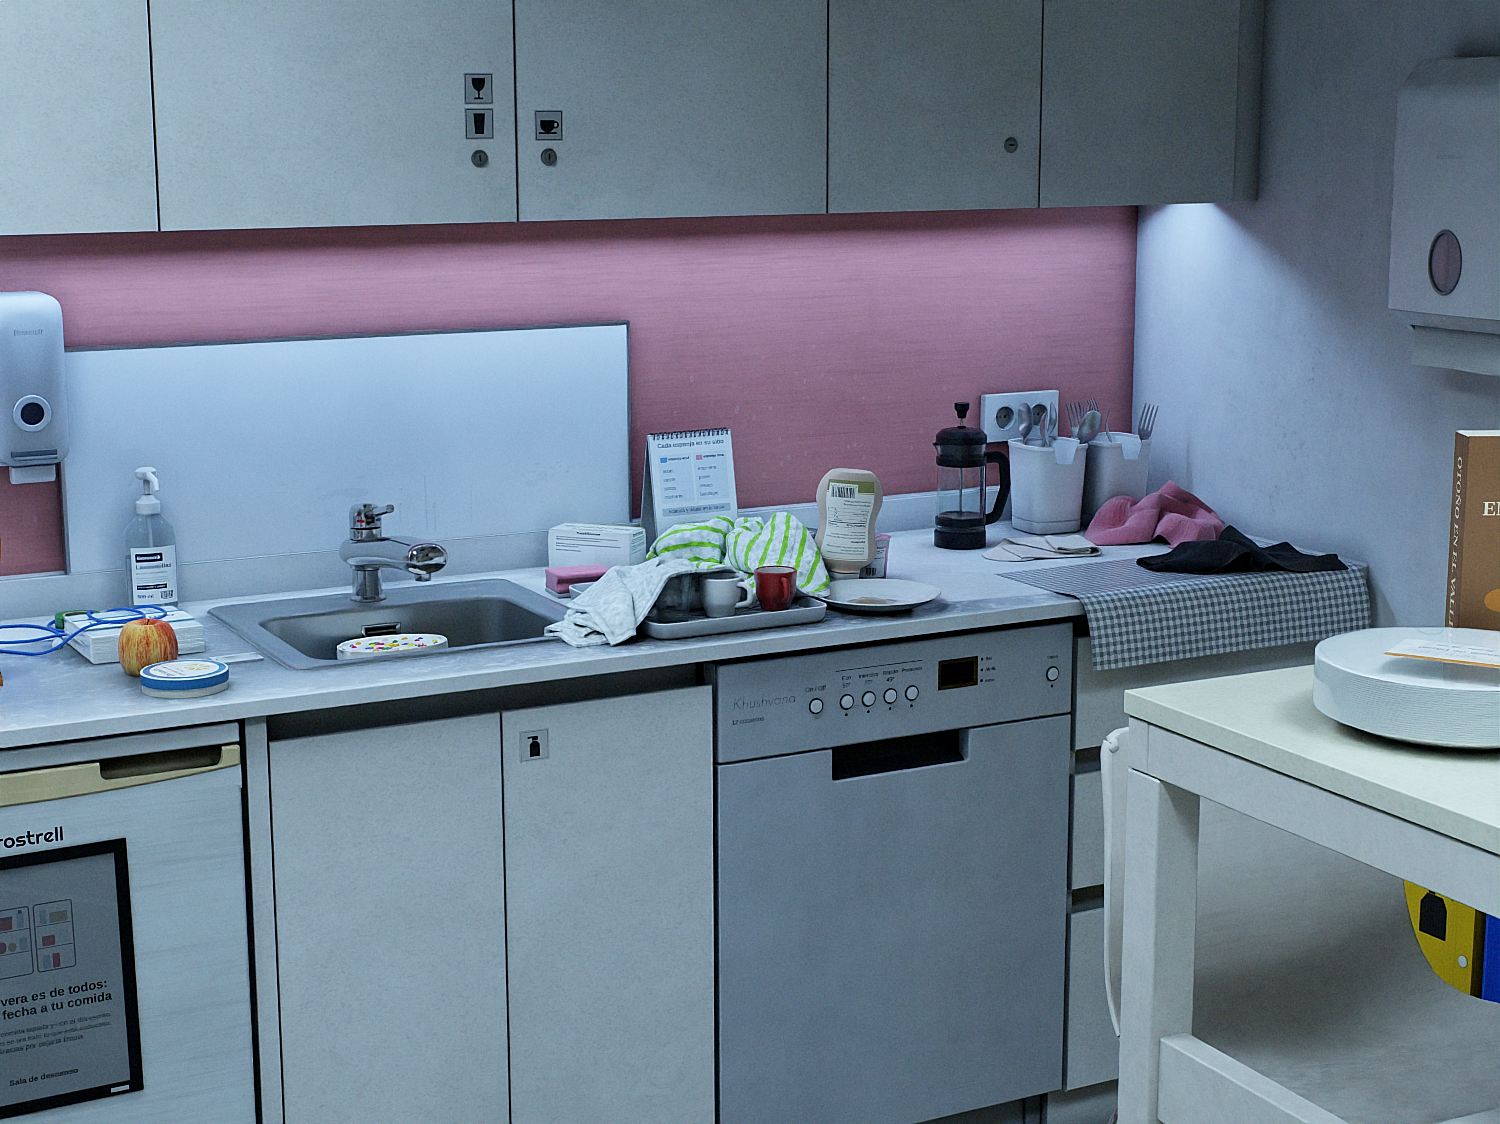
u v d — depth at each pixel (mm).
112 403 3369
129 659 3010
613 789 3189
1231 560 3640
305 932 3013
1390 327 3647
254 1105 3010
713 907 3293
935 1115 3537
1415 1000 2383
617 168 3338
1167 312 4129
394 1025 3094
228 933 2952
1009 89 3623
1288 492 3891
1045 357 4135
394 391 3565
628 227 3719
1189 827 1989
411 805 3053
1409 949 2420
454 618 3508
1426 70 3406
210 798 2911
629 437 3762
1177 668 3615
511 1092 3193
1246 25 3823
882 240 3940
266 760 2950
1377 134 3634
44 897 2833
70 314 3337
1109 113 3717
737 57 3397
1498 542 1970
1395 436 3659
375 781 3024
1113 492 4044
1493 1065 2203
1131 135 3744
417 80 3179
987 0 3578
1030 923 3561
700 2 3356
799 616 3315
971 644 3423
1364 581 3715
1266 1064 2276
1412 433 3626
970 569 3717
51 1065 2872
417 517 3617
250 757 2940
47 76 2954
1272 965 2383
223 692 2947
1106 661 3477
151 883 2894
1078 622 3575
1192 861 1997
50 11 2943
